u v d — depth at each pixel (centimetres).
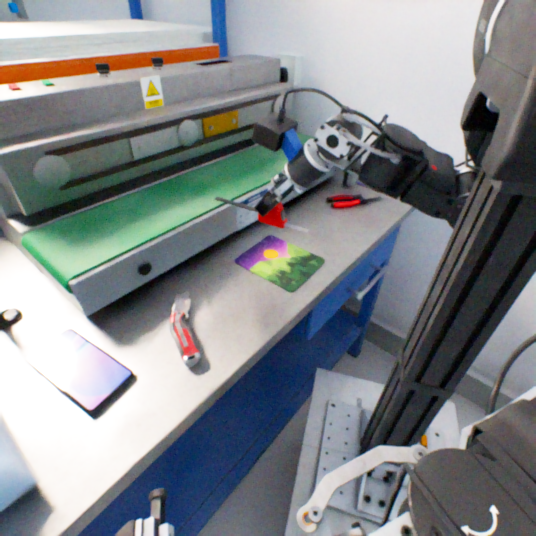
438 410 45.7
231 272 68.5
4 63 78.5
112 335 55.2
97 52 95.1
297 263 70.8
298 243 77.2
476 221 31.3
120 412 45.0
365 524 57.6
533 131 20.6
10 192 58.9
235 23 118.5
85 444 41.7
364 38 93.5
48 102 61.4
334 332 128.4
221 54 122.3
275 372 114.1
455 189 47.1
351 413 72.1
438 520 17.3
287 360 118.0
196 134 80.6
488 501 17.6
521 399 22.6
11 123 58.5
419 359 40.9
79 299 53.0
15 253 71.9
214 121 83.0
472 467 18.9
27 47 83.0
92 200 70.6
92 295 54.5
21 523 35.3
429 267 112.5
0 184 61.0
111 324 57.0
